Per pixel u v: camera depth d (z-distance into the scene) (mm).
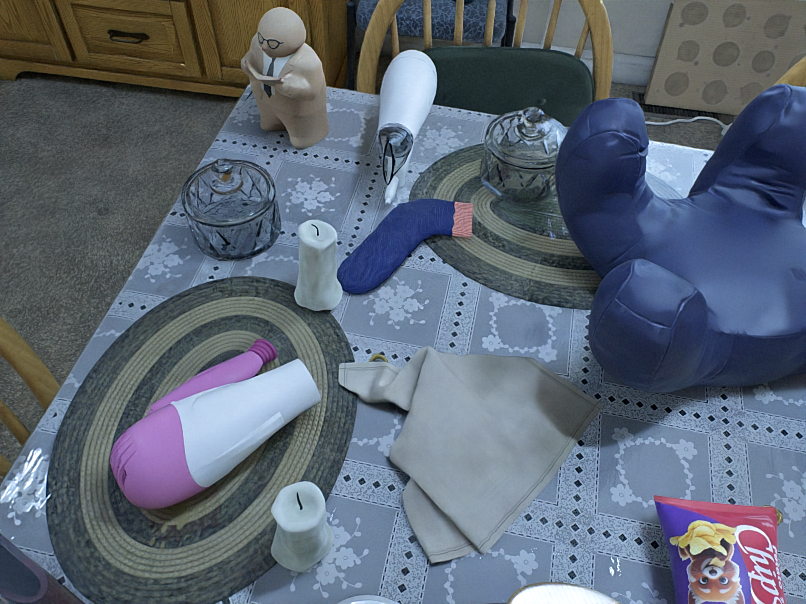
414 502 720
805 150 825
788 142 823
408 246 934
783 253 794
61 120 2257
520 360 830
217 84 2255
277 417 706
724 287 766
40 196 2047
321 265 817
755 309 754
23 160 2139
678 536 658
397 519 719
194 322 858
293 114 1006
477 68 1210
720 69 2269
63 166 2127
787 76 1077
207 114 2294
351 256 923
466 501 717
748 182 863
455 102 1252
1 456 954
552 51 1204
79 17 2127
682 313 644
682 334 650
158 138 2216
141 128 2243
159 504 671
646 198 843
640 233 825
